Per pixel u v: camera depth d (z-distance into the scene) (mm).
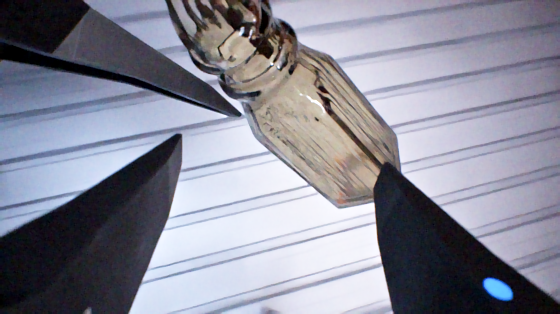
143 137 340
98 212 65
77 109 339
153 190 81
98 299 66
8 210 316
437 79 388
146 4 355
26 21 88
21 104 322
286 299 324
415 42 390
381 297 336
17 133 317
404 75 381
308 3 380
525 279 68
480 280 65
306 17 377
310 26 377
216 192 332
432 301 76
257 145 345
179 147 98
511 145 398
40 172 314
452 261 71
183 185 329
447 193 364
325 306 327
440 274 74
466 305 67
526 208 373
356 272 338
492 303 61
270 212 336
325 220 341
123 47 107
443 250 74
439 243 75
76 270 56
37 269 52
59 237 59
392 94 388
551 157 389
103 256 64
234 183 336
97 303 66
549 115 398
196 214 337
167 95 135
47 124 322
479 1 413
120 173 78
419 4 400
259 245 340
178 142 95
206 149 338
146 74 112
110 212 66
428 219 81
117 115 332
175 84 118
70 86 330
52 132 321
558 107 401
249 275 323
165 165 85
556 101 402
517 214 371
